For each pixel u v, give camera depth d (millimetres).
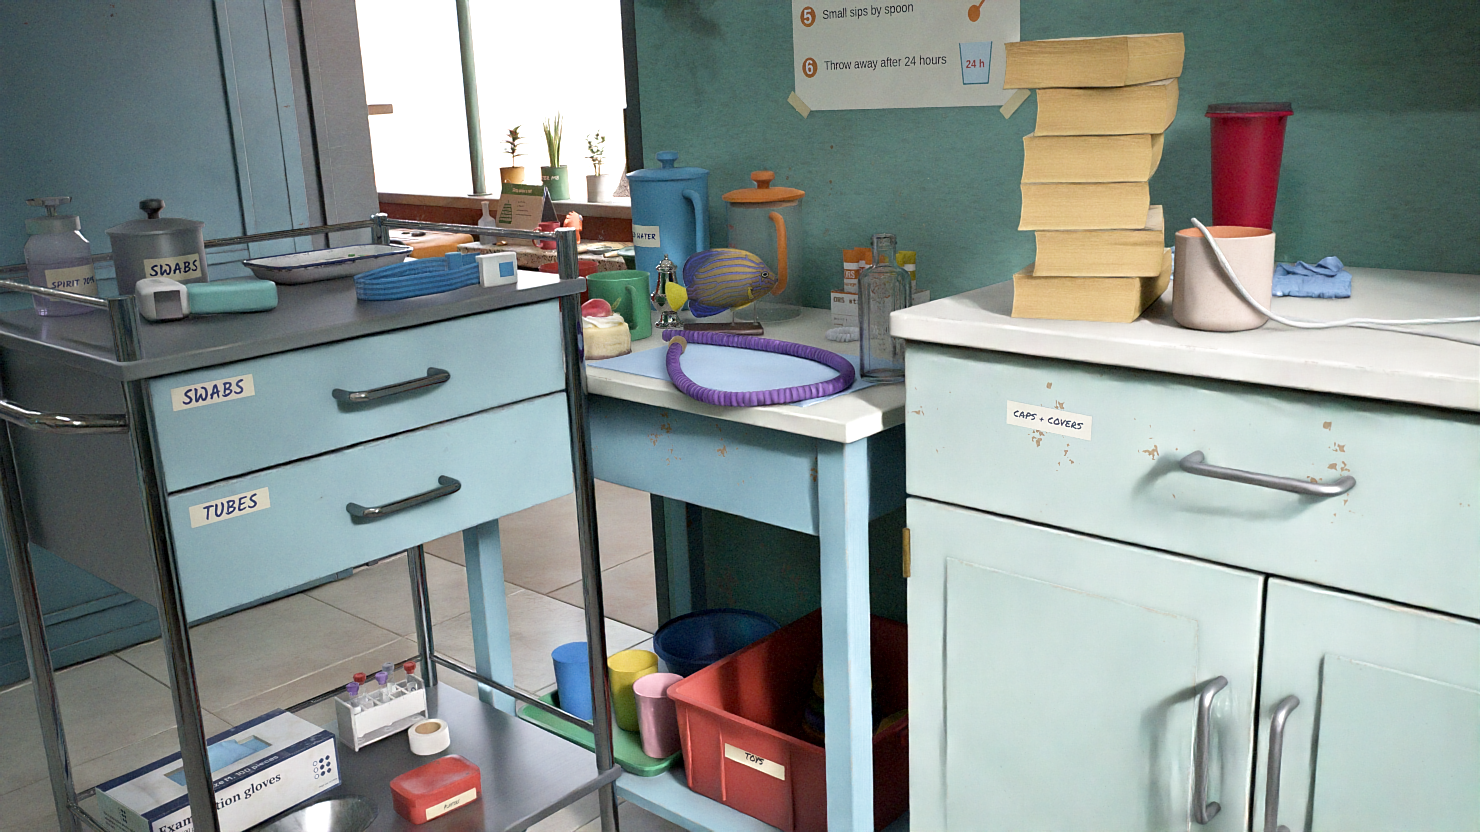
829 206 1875
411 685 1771
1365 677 1045
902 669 1862
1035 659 1253
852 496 1360
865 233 1843
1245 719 1125
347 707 1698
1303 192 1436
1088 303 1180
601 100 16771
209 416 1206
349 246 1672
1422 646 1013
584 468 1538
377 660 2566
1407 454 990
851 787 1438
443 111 17121
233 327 1272
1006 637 1271
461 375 1406
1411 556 1004
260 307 1345
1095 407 1156
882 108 1778
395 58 16496
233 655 2616
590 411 1606
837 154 1845
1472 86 1306
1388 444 998
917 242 1787
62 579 2551
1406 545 1005
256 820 1544
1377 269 1389
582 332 1505
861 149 1816
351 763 1679
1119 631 1185
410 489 1379
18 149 2384
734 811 1668
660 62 2034
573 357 1504
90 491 1306
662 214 1895
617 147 16761
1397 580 1015
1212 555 1113
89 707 2421
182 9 2547
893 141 1778
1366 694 1047
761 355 1610
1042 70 1153
